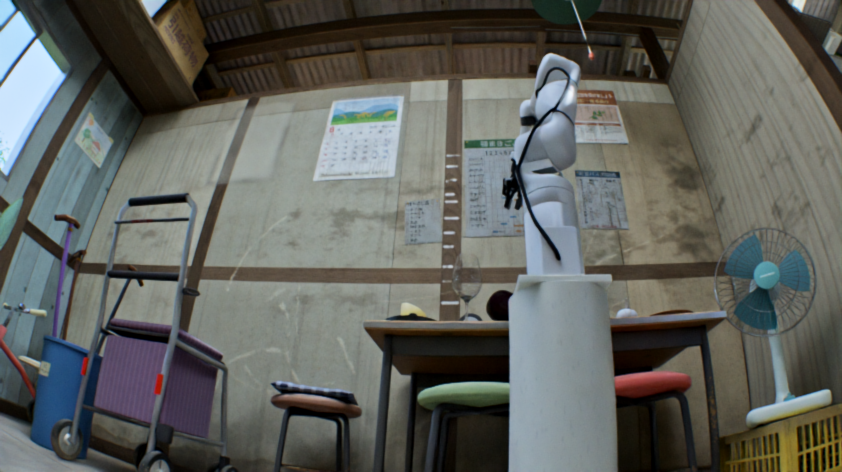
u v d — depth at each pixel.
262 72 3.241
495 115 2.130
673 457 1.294
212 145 2.264
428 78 2.304
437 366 1.391
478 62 3.133
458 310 1.669
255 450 1.463
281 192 2.035
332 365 1.610
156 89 2.353
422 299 1.707
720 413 1.337
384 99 2.260
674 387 0.840
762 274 0.993
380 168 2.034
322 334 1.675
